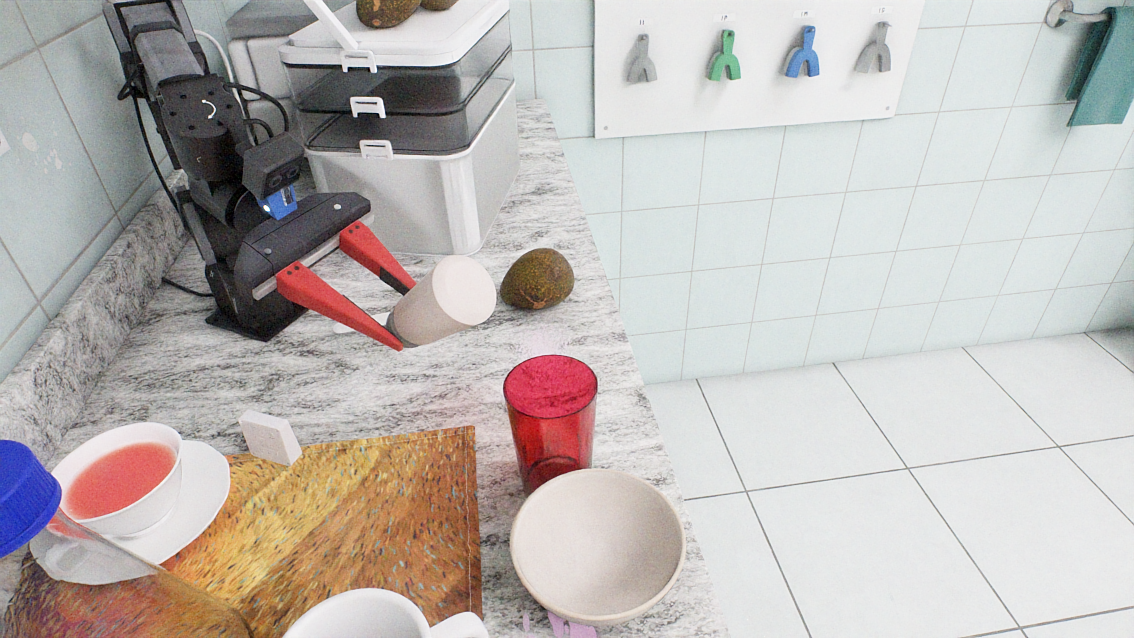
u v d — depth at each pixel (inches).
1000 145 67.90
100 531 20.55
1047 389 78.58
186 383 28.45
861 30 57.88
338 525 22.48
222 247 28.28
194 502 22.89
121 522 20.41
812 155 65.28
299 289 21.78
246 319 30.80
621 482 21.20
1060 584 58.51
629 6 53.81
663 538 20.22
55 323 26.75
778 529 63.70
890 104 62.51
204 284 34.68
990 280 78.92
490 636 19.34
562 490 21.18
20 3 27.21
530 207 41.04
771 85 59.63
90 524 20.01
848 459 70.52
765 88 59.71
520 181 44.06
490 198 38.36
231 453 25.20
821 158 65.63
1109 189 73.49
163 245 35.45
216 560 21.45
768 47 57.53
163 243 35.47
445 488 23.67
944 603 57.33
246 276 21.19
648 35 54.60
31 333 25.96
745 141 63.29
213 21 47.70
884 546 61.98
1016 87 64.23
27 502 11.73
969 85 63.35
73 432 26.20
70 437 25.99
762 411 76.49
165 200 36.18
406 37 30.78
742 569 60.35
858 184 68.09
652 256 69.48
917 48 60.36
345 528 22.38
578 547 21.13
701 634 19.29
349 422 26.43
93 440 22.28
